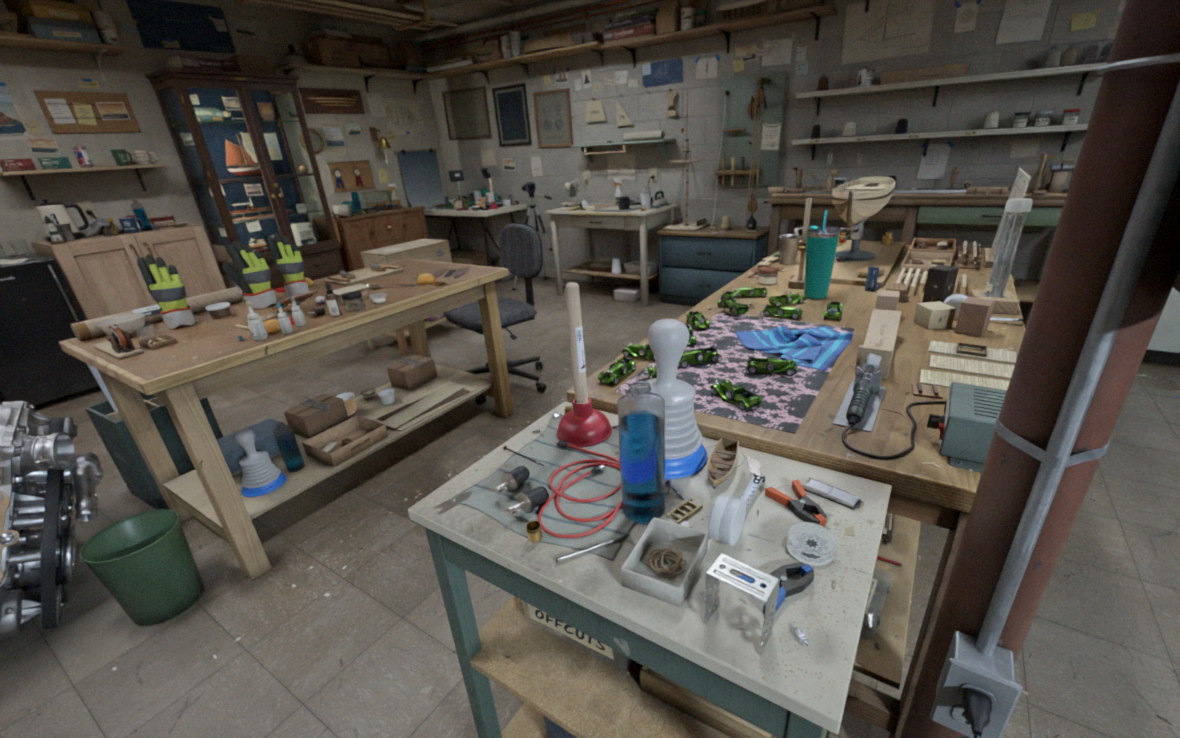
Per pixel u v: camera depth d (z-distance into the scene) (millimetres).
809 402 947
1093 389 464
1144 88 396
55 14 2998
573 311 826
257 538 1691
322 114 4574
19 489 1668
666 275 4230
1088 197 442
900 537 1418
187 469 2124
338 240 4593
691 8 3575
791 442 830
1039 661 1300
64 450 1566
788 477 779
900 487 749
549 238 5312
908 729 773
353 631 1499
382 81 4977
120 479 2318
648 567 626
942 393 952
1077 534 1687
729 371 1091
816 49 3466
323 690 1337
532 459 846
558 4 4217
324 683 1355
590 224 4301
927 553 1648
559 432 912
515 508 714
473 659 884
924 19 3112
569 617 656
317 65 4219
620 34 3883
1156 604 1431
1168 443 2119
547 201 5145
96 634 1541
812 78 3541
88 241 3144
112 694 1360
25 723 1301
